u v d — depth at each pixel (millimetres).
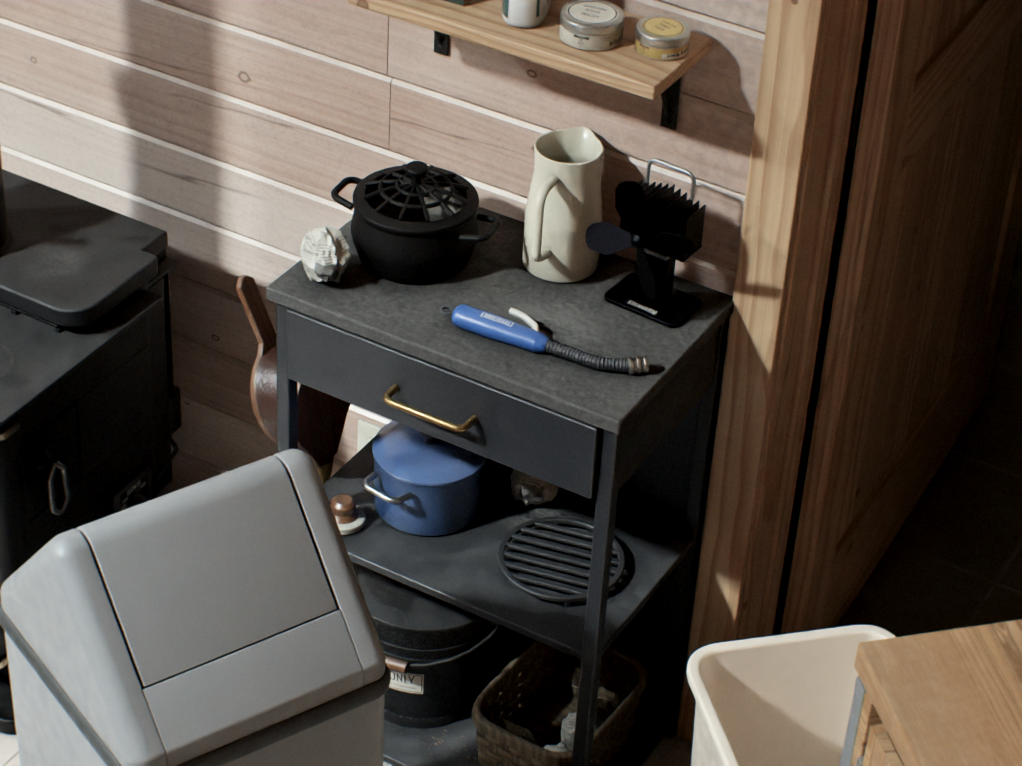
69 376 3304
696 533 3417
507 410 3041
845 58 3004
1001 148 3893
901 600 3951
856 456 3639
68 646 2717
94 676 2672
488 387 3041
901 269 3512
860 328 3354
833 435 3426
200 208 3645
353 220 3182
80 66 3626
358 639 2809
